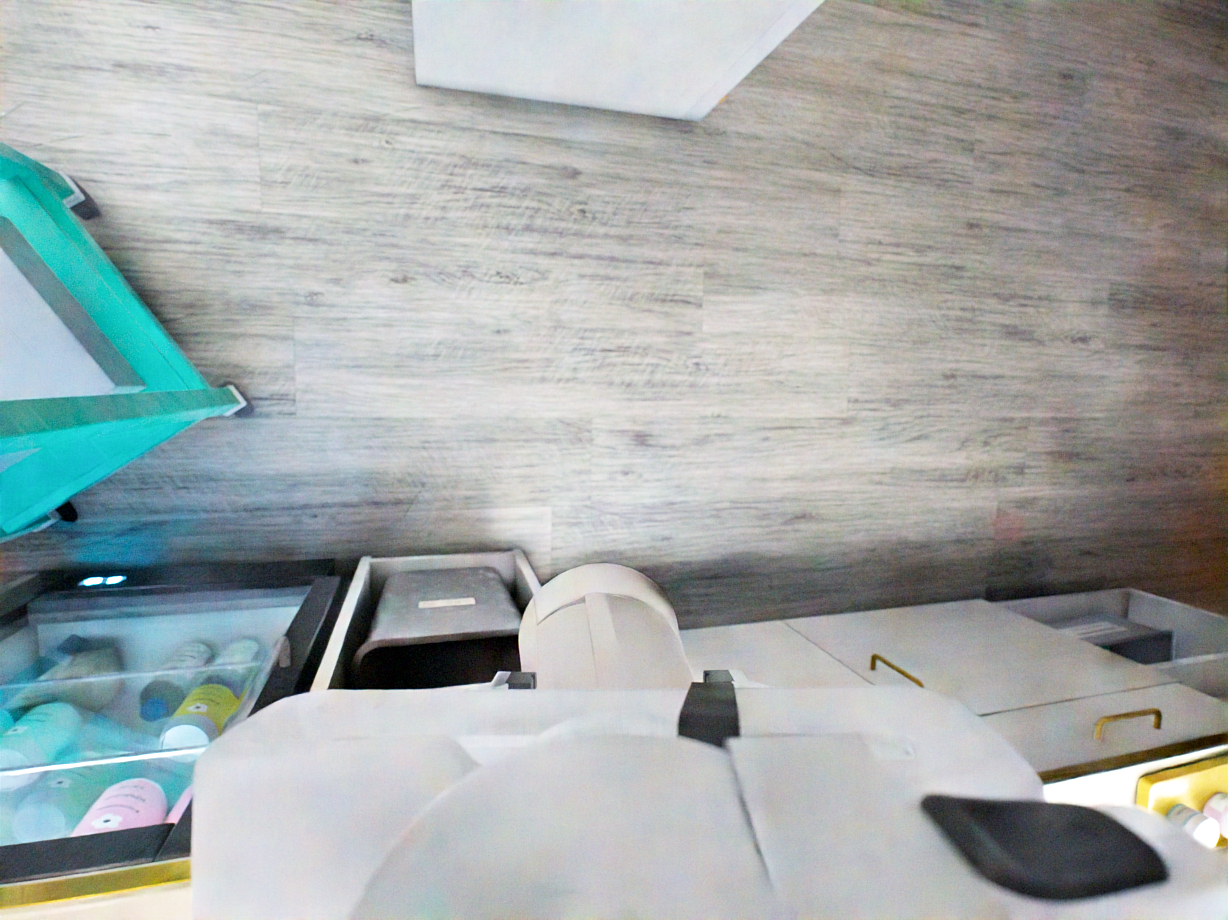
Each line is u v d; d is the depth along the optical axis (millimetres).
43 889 420
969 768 140
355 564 1292
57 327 850
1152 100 1731
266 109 1164
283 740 153
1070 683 1169
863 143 1503
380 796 127
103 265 951
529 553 1388
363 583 1149
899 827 73
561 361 1362
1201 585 1996
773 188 1452
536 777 88
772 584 1562
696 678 1178
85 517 1155
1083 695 1124
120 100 1103
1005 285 1660
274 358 1212
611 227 1361
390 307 1258
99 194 1109
